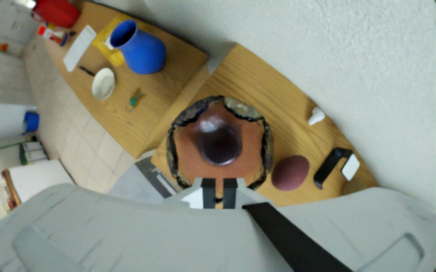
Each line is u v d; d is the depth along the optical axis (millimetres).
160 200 391
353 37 87
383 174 209
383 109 117
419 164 83
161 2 242
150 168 447
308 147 263
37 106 1277
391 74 75
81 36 386
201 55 378
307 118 260
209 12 209
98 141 1239
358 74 119
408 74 53
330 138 260
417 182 96
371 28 61
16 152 860
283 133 263
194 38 355
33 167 802
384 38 56
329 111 240
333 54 129
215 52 367
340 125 245
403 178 139
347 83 148
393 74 72
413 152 91
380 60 77
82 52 390
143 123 394
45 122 1276
